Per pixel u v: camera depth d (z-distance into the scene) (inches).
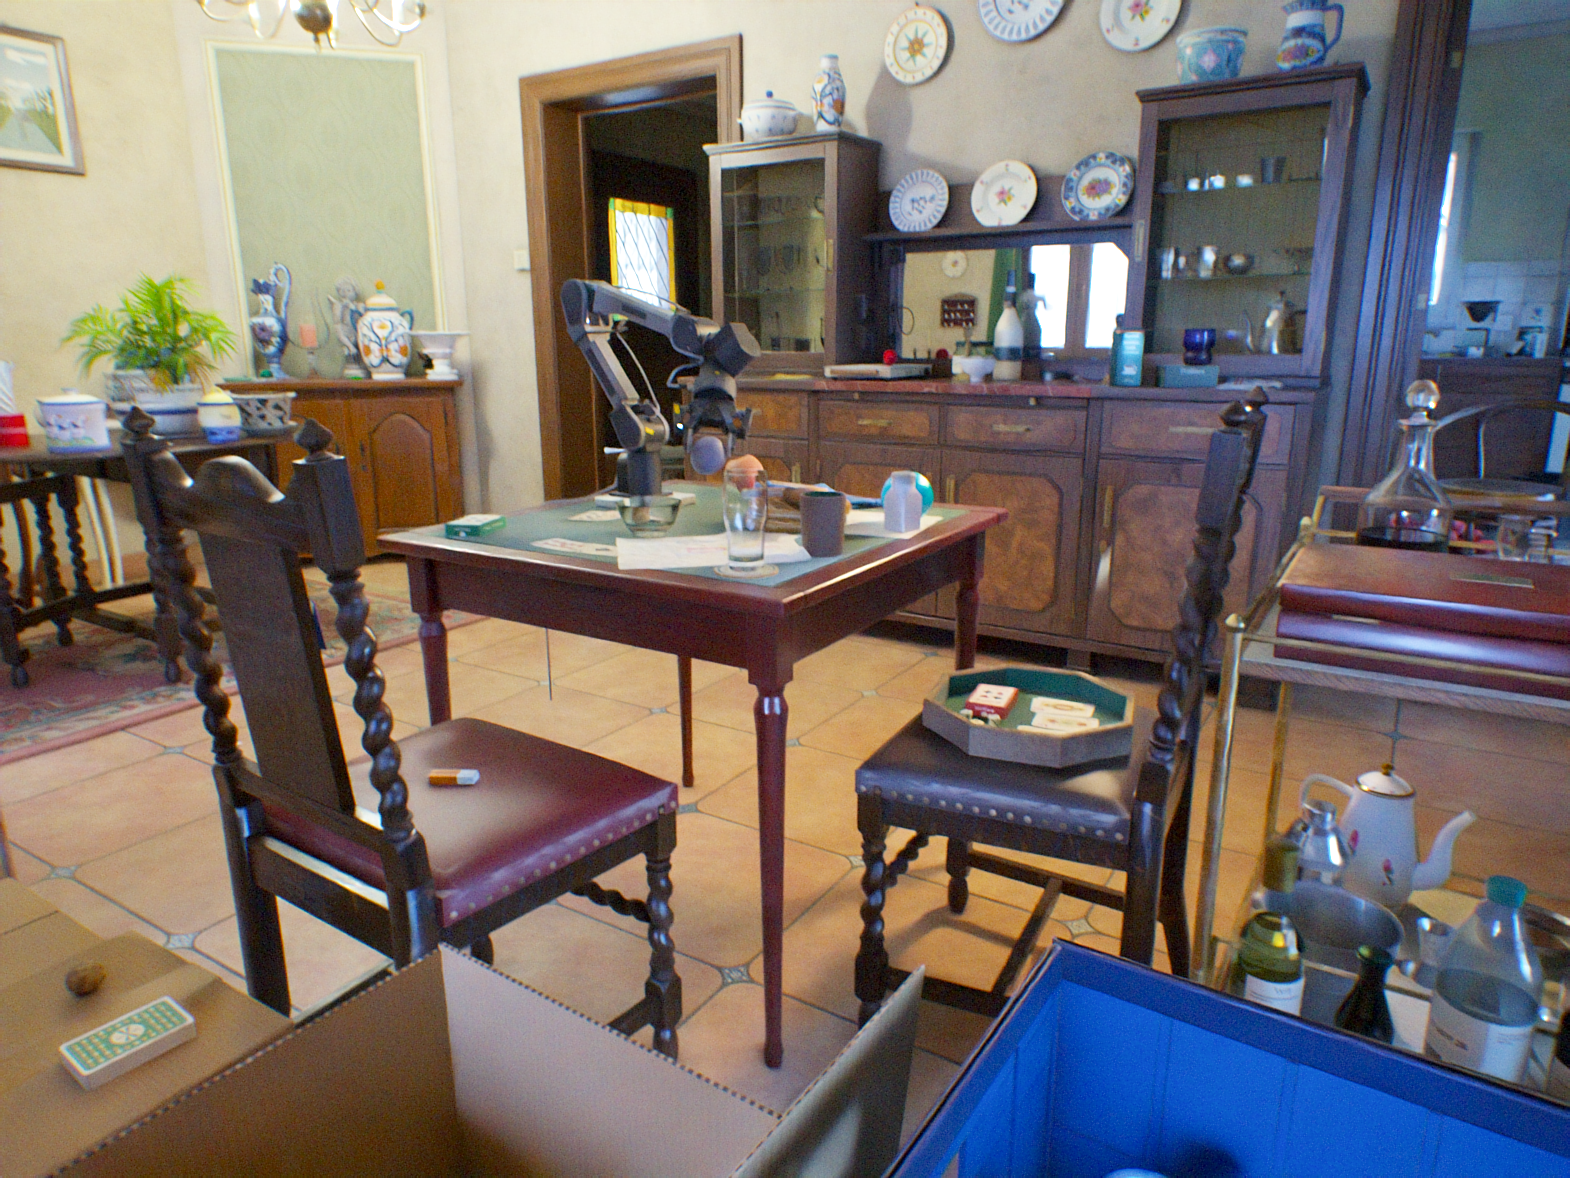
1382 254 114.59
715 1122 25.29
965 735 56.14
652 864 55.10
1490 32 222.99
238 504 41.11
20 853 83.44
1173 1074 20.32
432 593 66.35
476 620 149.97
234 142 179.93
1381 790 58.17
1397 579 40.95
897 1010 19.67
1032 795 52.78
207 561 44.39
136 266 173.34
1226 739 41.74
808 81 148.62
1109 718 60.41
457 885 44.57
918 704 116.03
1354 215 115.89
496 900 46.16
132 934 41.85
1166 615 116.69
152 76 171.73
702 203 300.45
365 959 68.96
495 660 132.63
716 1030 61.73
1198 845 83.73
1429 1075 17.50
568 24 169.77
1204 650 61.04
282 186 183.53
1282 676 40.15
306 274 187.86
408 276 192.71
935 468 128.70
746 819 88.65
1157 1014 20.25
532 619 61.79
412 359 196.28
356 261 189.67
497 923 47.03
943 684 62.57
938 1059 59.16
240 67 177.60
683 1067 25.63
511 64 178.17
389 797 41.59
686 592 52.35
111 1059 33.69
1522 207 227.49
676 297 296.57
